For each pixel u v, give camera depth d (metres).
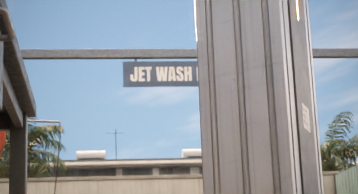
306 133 0.971
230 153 0.891
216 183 0.894
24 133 1.884
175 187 13.003
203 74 0.924
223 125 0.901
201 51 0.931
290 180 0.860
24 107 1.848
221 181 0.887
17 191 1.848
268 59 0.905
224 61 0.918
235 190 0.879
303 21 1.052
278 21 0.906
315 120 1.069
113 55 8.699
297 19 1.008
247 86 0.901
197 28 0.940
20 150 1.873
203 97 0.917
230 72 0.913
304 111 0.974
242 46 0.914
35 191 12.727
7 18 1.051
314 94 1.083
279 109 0.882
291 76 0.931
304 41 1.041
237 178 0.882
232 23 0.925
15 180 1.854
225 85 0.911
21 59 1.540
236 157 0.887
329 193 13.276
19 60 1.496
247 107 0.896
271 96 0.894
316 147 1.045
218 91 0.913
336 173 13.357
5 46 1.389
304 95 0.990
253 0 0.922
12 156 1.867
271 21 0.909
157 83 8.711
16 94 1.725
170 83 8.728
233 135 0.894
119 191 12.881
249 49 0.911
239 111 0.901
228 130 0.898
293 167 0.876
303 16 1.058
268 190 0.866
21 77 1.592
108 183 12.894
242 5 0.926
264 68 0.899
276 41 0.901
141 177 12.960
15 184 1.851
